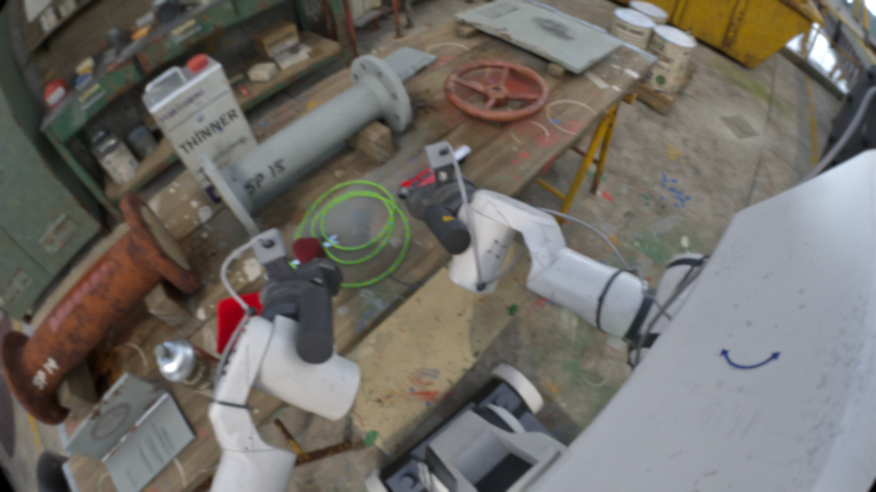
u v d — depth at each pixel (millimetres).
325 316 327
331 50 2175
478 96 884
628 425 63
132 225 454
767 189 1725
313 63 2126
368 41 2662
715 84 2351
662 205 1666
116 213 1590
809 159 1896
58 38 1077
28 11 729
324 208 731
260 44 2124
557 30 1066
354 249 675
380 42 2638
